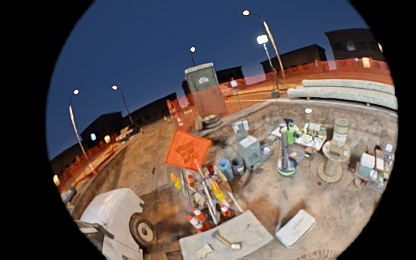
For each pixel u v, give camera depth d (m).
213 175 2.278
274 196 1.769
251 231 0.867
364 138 0.865
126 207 1.093
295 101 2.977
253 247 0.629
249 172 2.751
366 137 0.804
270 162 2.795
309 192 1.407
